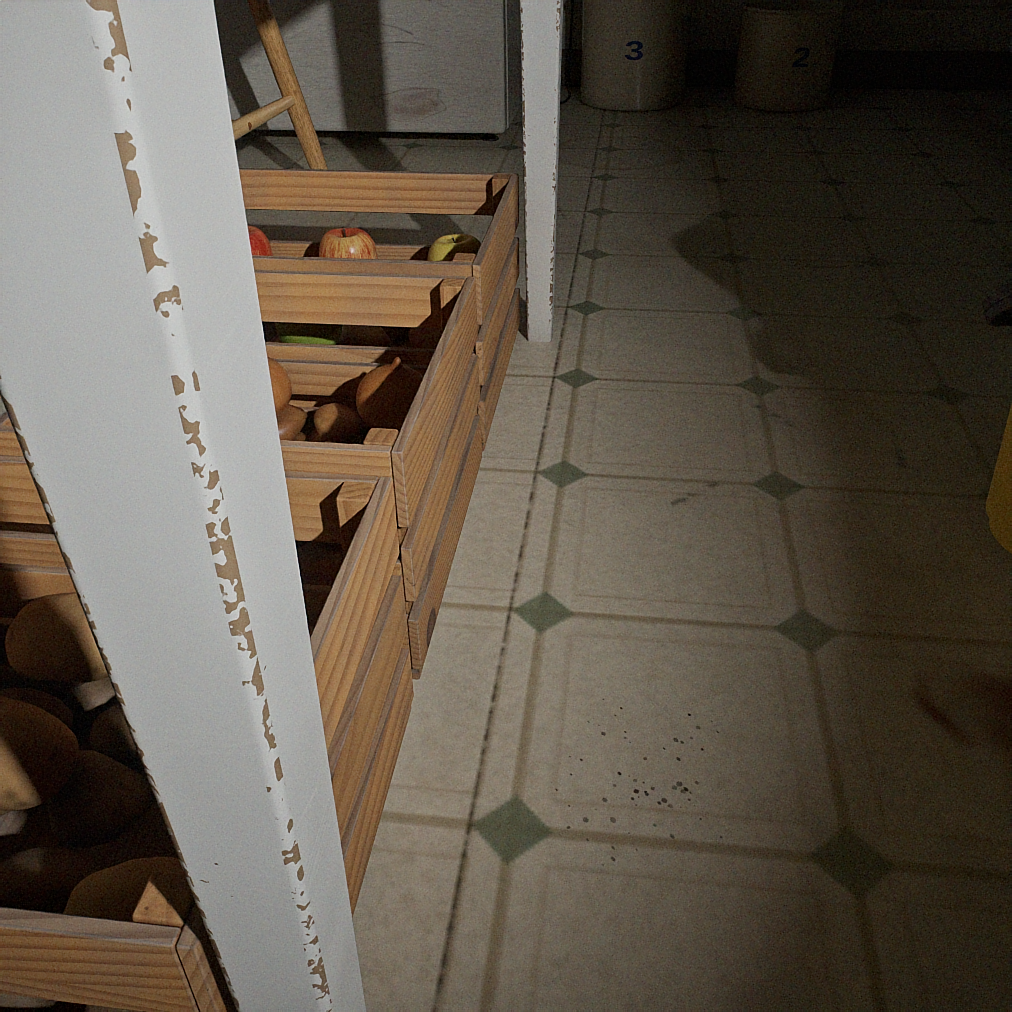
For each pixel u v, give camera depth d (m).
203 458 0.217
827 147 2.139
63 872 0.535
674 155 2.101
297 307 0.953
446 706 0.751
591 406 1.154
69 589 0.710
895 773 0.691
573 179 1.957
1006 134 2.214
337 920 0.364
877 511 0.964
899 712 0.739
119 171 0.179
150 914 0.367
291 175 1.245
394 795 0.681
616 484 1.011
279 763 0.283
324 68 2.092
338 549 0.750
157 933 0.362
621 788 0.683
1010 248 1.587
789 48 2.336
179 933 0.363
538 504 0.982
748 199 1.829
